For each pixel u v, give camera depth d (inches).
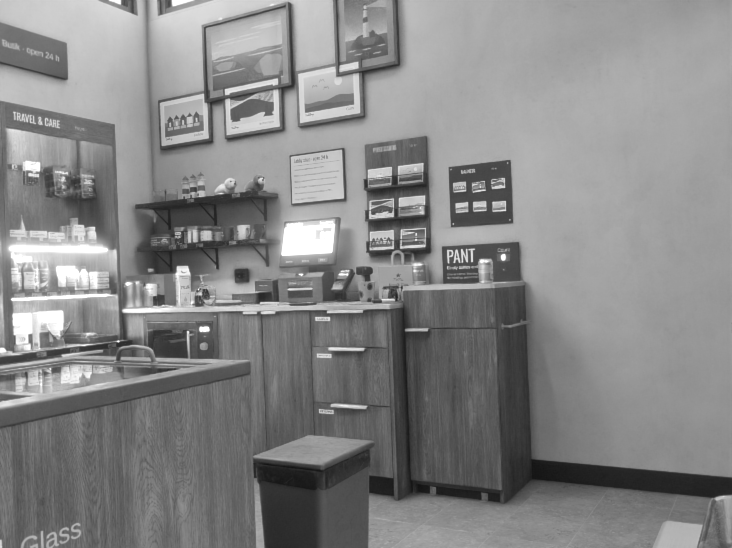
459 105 150.28
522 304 142.37
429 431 135.08
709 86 127.26
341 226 164.79
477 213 148.57
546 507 126.32
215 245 172.88
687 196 129.29
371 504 131.74
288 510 83.87
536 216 142.73
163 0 192.02
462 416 131.79
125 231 184.78
